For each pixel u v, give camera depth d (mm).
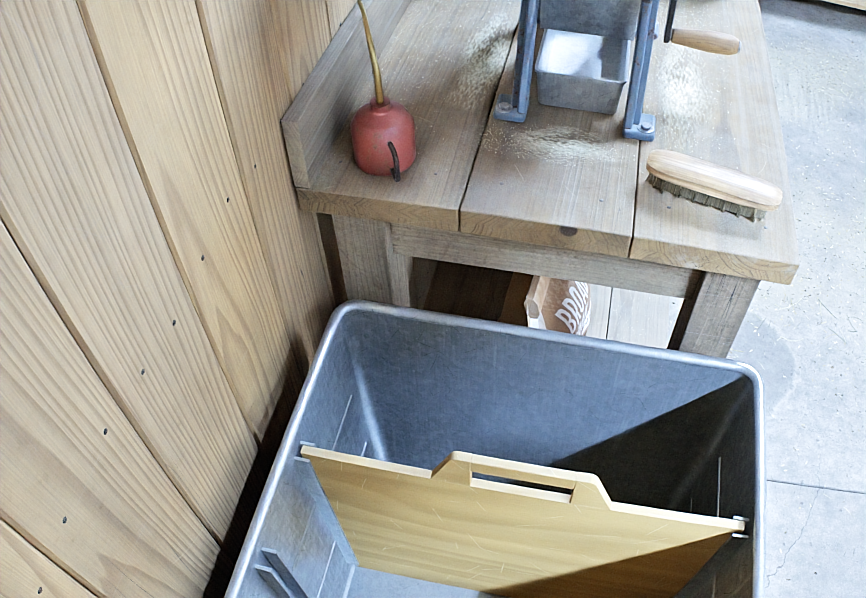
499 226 866
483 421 1085
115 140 517
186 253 658
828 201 2144
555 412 1033
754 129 965
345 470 850
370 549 1049
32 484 475
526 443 1108
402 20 1123
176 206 626
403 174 895
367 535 1005
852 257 2001
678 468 1082
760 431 832
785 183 898
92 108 481
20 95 406
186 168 630
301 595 885
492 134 944
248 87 717
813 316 1868
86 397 533
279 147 824
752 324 1849
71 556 530
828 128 2374
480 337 943
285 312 930
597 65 1045
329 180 889
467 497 840
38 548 493
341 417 995
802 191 2167
